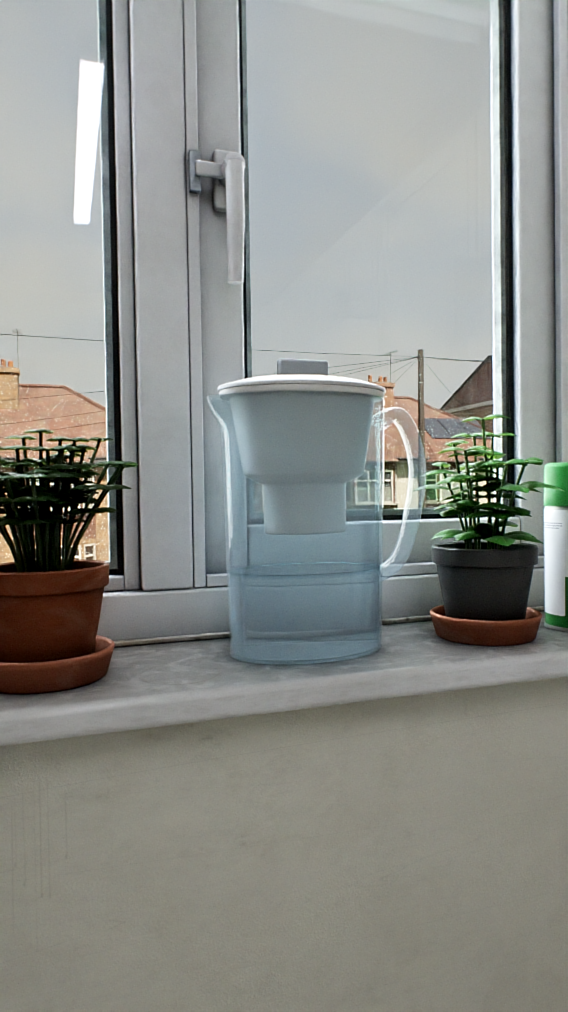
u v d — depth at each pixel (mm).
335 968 592
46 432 561
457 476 638
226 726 558
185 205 681
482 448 637
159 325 674
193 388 687
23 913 510
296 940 580
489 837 640
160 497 677
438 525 796
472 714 632
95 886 527
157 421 675
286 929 577
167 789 543
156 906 542
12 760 506
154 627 677
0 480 509
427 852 619
